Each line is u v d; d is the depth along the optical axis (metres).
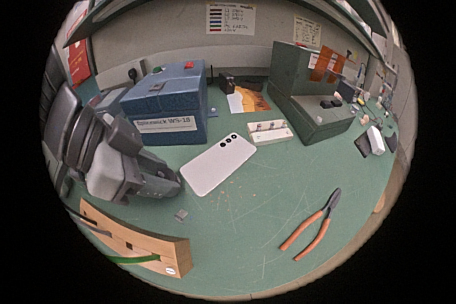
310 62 0.231
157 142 0.230
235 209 0.145
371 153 0.167
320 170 0.183
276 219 0.124
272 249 0.080
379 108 0.394
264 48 0.462
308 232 0.089
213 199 0.159
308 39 0.463
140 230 0.072
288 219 0.120
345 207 0.095
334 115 0.220
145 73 0.434
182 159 0.218
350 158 0.184
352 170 0.156
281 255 0.066
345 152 0.203
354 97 0.373
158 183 0.108
